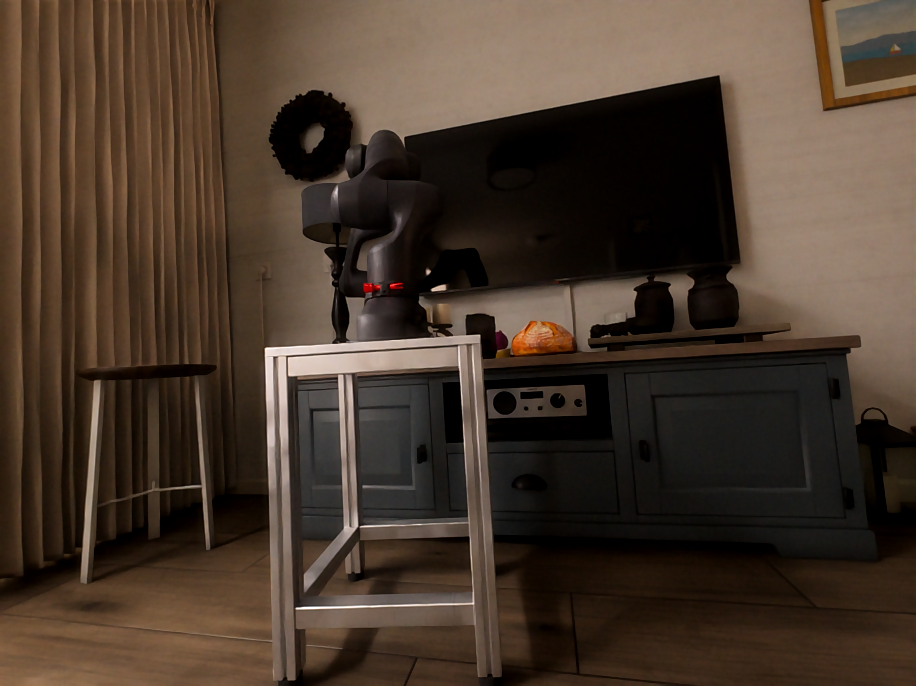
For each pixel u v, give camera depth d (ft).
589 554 3.553
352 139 6.093
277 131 6.073
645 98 4.980
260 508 5.383
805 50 4.799
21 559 3.636
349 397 3.433
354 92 6.131
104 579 3.630
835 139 4.678
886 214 4.526
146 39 5.398
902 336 4.429
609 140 5.048
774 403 3.404
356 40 6.174
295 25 6.439
